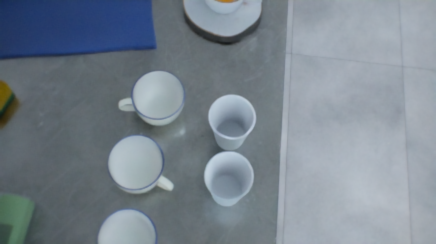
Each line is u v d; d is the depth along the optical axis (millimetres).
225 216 897
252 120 887
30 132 929
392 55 2085
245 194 826
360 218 1812
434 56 2098
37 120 939
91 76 982
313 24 2114
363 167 1887
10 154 911
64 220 873
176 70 1001
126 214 850
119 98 969
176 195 905
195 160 932
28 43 993
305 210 1808
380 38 2112
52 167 907
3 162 904
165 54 1013
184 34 1034
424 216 1832
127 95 972
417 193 1864
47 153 917
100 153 924
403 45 2107
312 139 1915
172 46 1021
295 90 1989
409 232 1806
